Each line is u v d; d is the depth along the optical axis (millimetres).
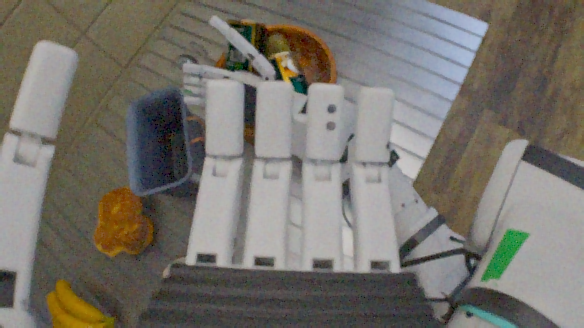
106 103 1061
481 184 1326
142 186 592
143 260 691
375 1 770
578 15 1465
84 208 760
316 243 112
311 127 125
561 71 1398
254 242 111
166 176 681
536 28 1488
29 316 64
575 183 196
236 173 126
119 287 669
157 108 661
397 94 686
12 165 79
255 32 601
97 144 797
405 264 288
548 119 1346
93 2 843
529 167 220
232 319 72
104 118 817
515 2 1554
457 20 714
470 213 1300
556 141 1311
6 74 724
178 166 725
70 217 747
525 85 1414
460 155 1379
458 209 1315
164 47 850
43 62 86
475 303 173
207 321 71
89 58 924
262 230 114
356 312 76
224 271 89
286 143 126
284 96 122
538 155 222
